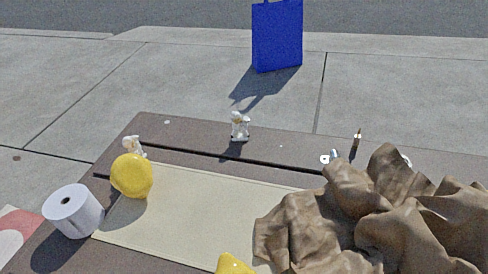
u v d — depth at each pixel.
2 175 1.337
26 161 1.394
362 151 0.507
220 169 0.505
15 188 1.269
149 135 0.591
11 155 1.437
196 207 0.449
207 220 0.430
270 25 1.654
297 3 1.605
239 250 0.392
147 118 0.635
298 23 1.676
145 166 0.444
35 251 0.419
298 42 1.747
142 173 0.439
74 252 0.413
